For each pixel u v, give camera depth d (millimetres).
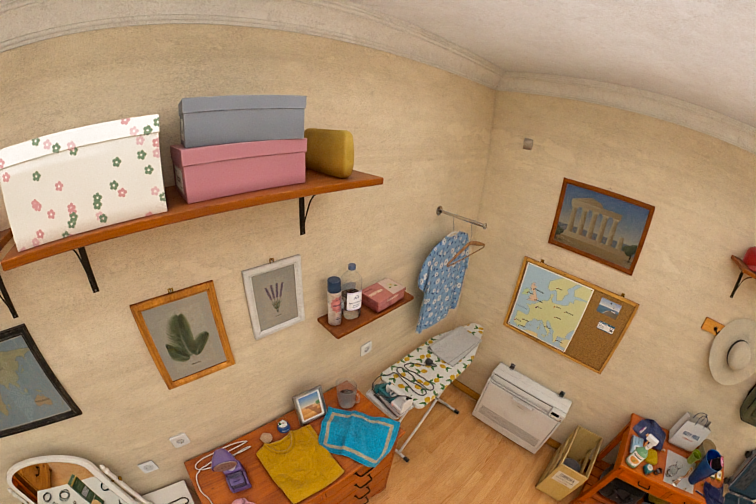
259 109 608
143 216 480
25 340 439
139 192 460
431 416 2332
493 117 1812
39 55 304
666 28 390
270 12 684
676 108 910
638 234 1284
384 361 1896
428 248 1772
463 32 988
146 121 421
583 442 1650
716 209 883
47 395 502
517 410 1935
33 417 446
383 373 1769
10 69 251
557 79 1353
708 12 218
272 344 1183
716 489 521
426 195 1575
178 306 834
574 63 1026
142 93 566
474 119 1663
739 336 771
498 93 1730
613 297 1455
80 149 346
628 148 1225
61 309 542
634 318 1368
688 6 251
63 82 391
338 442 1237
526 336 1982
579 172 1489
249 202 620
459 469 1835
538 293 1859
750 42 180
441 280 1762
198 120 529
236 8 613
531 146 1670
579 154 1460
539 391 1893
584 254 1561
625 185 1293
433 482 1741
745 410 612
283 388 1317
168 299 792
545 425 1756
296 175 743
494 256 2083
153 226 483
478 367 2412
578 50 845
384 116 1183
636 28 479
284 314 1169
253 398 1199
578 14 556
